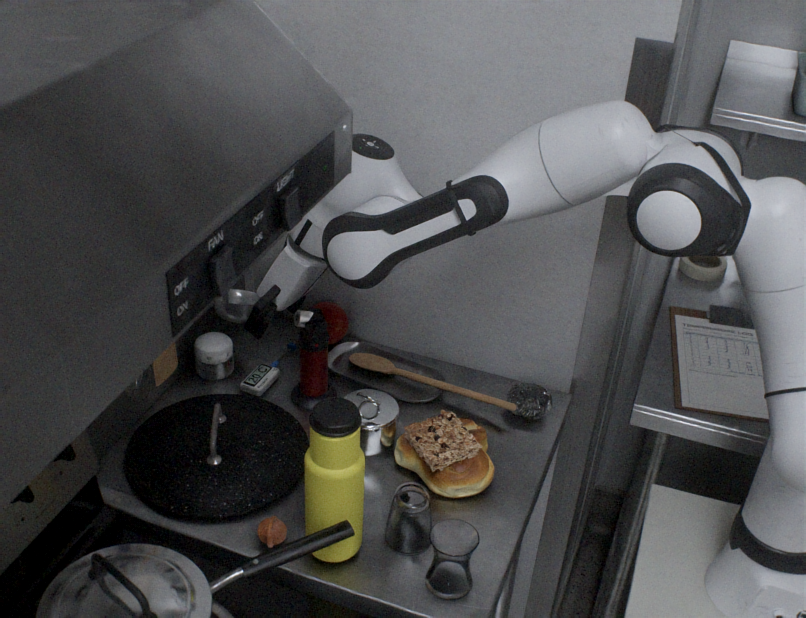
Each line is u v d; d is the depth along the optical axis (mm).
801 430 1016
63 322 500
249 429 1378
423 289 1567
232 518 1270
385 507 1303
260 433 1374
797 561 1169
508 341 1559
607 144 1034
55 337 492
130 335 552
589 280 1446
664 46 1224
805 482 1022
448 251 1511
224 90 692
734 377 1601
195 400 1458
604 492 2430
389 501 1313
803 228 988
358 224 1154
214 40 714
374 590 1179
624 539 1753
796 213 986
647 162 1051
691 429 1518
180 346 1502
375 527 1271
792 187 997
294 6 1387
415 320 1606
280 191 699
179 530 1246
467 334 1581
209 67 693
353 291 1621
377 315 1630
